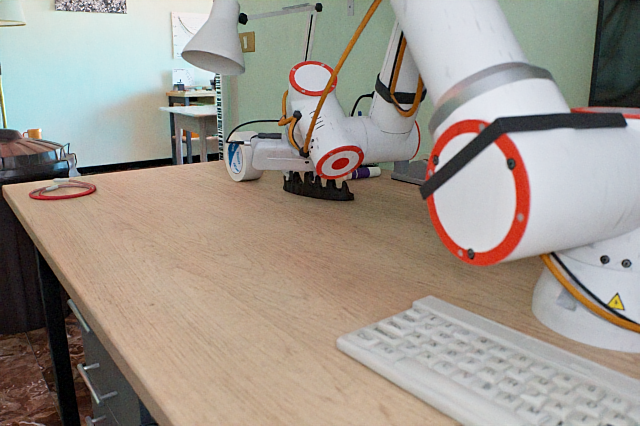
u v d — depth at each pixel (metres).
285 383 0.419
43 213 0.934
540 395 0.370
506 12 1.062
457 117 0.418
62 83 5.039
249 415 0.379
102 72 5.247
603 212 0.398
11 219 1.886
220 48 1.111
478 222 0.403
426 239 0.786
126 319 0.528
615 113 0.426
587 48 0.942
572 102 0.981
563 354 0.420
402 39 0.703
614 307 0.461
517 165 0.361
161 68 5.610
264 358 0.456
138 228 0.843
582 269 0.482
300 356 0.460
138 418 0.886
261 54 1.835
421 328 0.472
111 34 5.225
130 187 1.151
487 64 0.423
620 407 0.354
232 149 1.234
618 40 0.716
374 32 1.376
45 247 0.753
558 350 0.426
